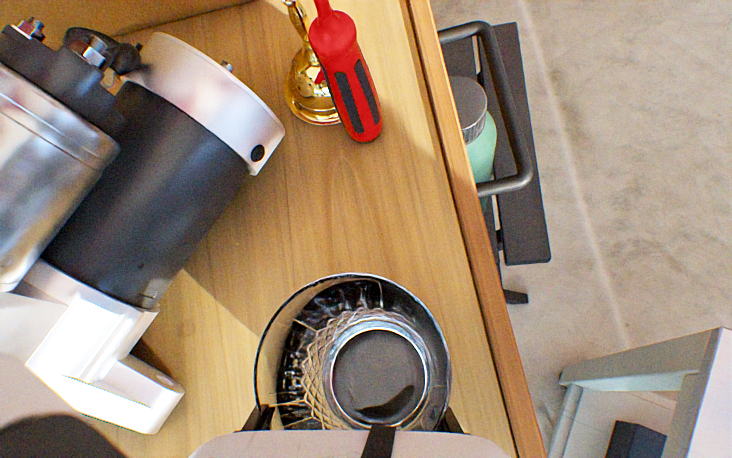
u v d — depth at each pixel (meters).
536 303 1.036
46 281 0.279
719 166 1.047
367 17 0.393
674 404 0.832
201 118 0.296
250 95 0.306
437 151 0.358
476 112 0.428
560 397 0.988
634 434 0.728
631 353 0.594
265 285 0.354
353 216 0.356
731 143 1.054
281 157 0.376
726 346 0.395
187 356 0.350
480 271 0.330
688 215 1.033
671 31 1.132
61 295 0.280
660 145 1.075
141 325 0.317
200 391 0.342
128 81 0.312
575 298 1.027
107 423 0.347
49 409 0.057
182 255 0.321
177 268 0.325
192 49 0.298
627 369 0.587
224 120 0.302
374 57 0.384
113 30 0.416
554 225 1.067
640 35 1.141
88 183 0.251
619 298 1.014
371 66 0.383
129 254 0.294
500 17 1.204
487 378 0.316
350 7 0.398
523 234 0.634
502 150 0.665
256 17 0.409
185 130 0.297
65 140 0.231
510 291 0.994
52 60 0.227
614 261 1.033
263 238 0.362
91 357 0.296
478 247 0.334
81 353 0.291
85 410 0.298
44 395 0.058
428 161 0.357
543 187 1.091
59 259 0.284
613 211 1.056
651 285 1.012
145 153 0.293
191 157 0.300
